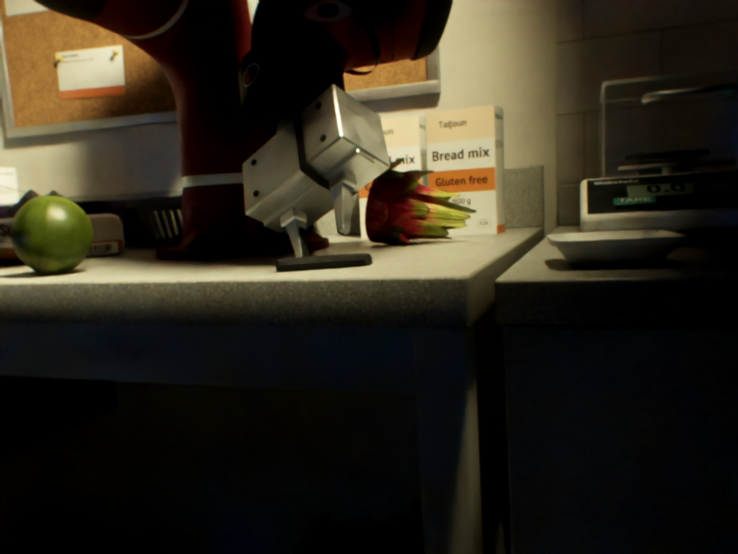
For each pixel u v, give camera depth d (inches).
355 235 41.72
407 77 40.92
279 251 29.27
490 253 24.00
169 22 29.54
